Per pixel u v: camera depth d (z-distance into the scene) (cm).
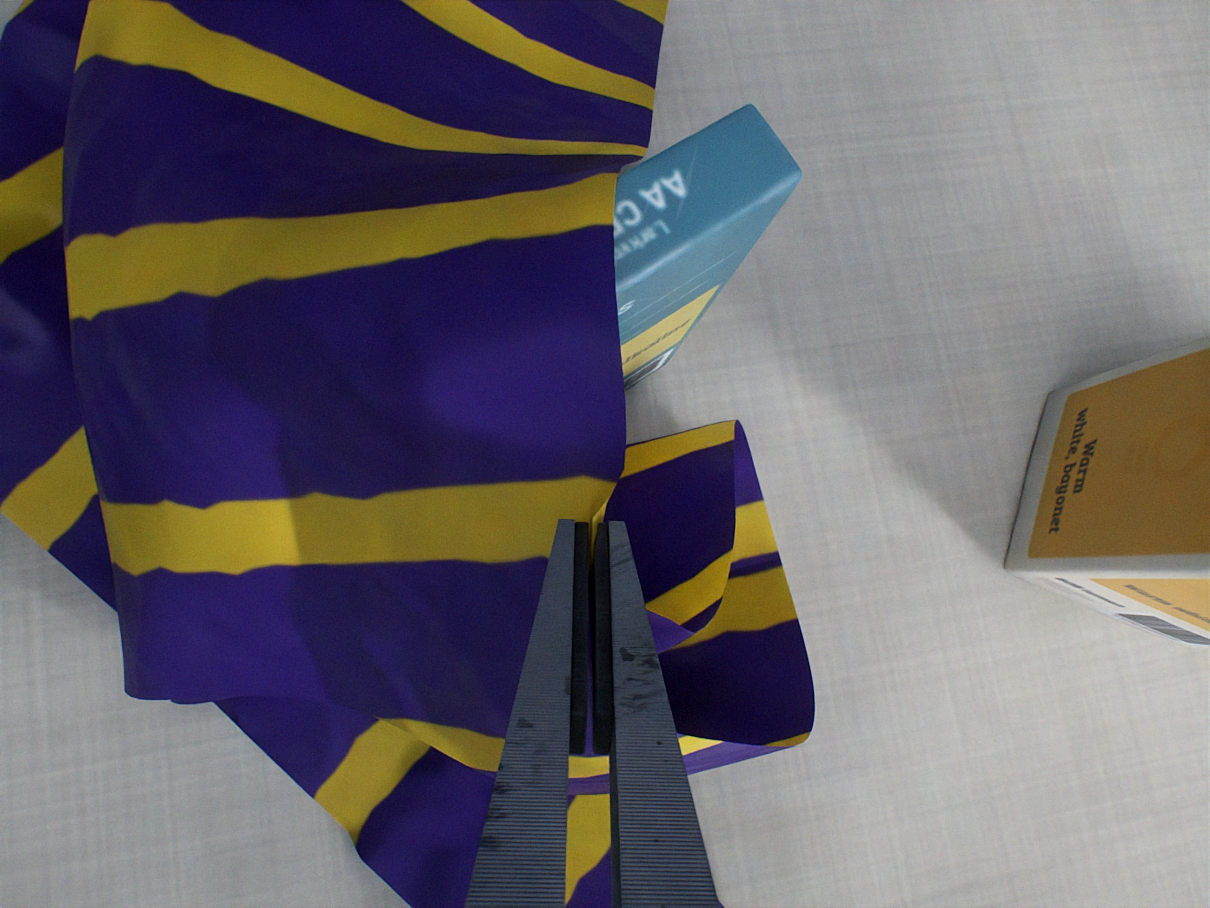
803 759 20.4
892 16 24.9
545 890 6.5
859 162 23.8
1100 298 23.9
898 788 20.6
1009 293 23.6
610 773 8.3
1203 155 25.4
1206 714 22.0
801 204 23.3
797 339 22.5
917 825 20.5
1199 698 22.0
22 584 18.9
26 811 18.1
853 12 24.7
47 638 18.8
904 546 21.8
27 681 18.6
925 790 20.7
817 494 21.7
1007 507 22.4
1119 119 25.2
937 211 23.8
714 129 11.6
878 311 23.0
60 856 18.0
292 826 18.7
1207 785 21.6
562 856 6.7
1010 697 21.4
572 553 10.1
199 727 18.8
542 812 7.1
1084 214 24.4
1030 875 20.6
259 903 18.3
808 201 23.3
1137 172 24.9
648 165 11.3
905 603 21.5
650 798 7.2
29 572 19.0
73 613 18.9
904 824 20.4
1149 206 24.8
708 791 20.0
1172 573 16.3
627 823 7.0
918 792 20.6
